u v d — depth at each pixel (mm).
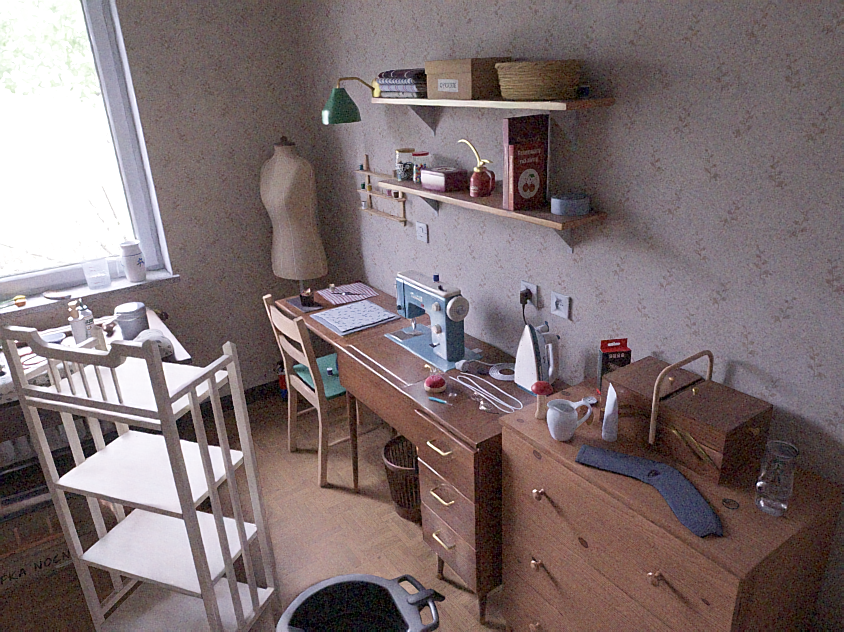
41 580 2414
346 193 3197
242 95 3127
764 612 1356
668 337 1756
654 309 1772
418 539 2524
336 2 2806
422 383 2161
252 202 3312
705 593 1308
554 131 1917
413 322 2678
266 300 2833
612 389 1604
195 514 1658
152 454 1922
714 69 1458
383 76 2304
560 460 1594
